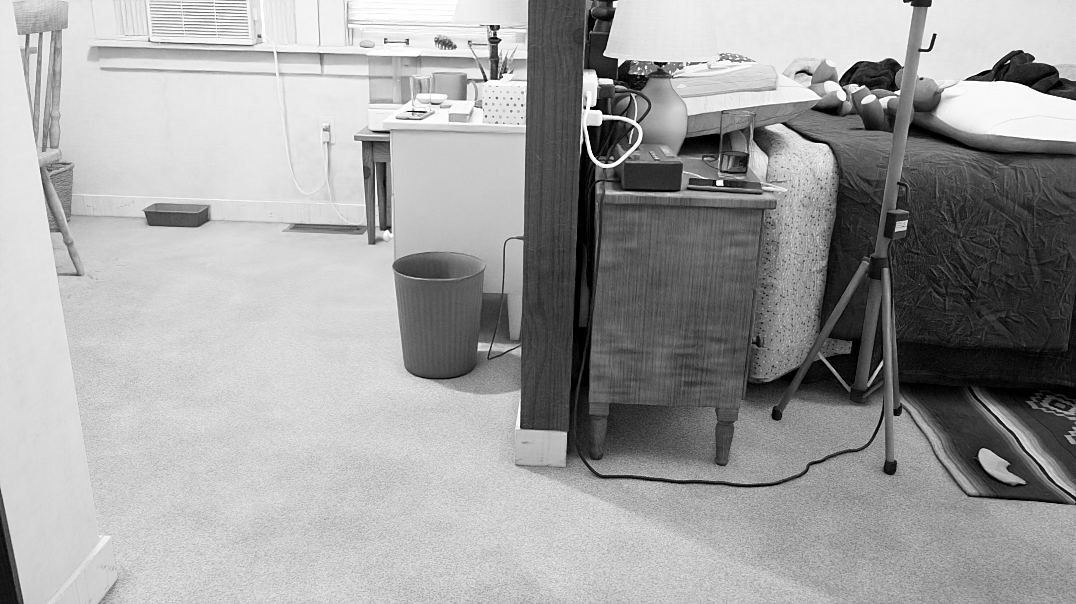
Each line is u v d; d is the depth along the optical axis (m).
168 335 2.678
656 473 2.004
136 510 1.820
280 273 3.242
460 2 2.656
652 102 2.000
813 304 2.291
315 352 2.587
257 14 3.612
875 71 2.980
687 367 1.952
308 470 1.981
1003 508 1.905
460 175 2.538
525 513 1.844
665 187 1.836
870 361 2.127
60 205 3.043
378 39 3.666
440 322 2.367
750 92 2.210
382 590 1.605
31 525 1.372
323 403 2.286
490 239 2.597
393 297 3.035
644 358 1.950
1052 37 3.489
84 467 1.516
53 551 1.434
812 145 2.291
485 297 3.057
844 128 2.639
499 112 2.473
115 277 3.158
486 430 2.173
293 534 1.756
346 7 3.603
